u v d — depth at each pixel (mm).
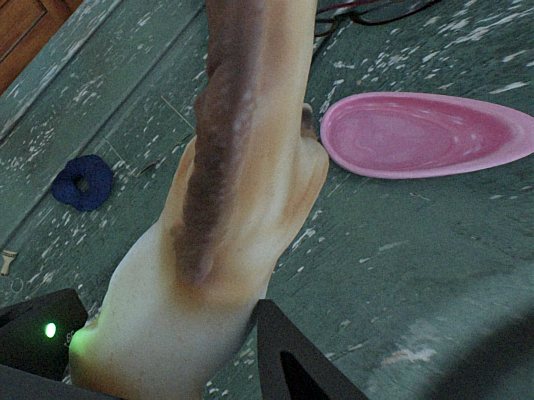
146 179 531
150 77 626
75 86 713
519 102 383
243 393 348
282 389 68
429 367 320
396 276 342
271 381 70
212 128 56
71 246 538
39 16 1895
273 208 69
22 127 732
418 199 362
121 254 493
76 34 797
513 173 358
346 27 486
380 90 425
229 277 78
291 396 70
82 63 737
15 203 637
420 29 445
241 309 85
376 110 407
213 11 54
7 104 796
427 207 358
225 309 84
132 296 100
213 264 76
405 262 344
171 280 87
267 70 50
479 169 343
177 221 82
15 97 794
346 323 338
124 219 516
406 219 357
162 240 90
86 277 501
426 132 380
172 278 87
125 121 605
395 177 355
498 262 335
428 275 338
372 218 366
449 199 357
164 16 685
